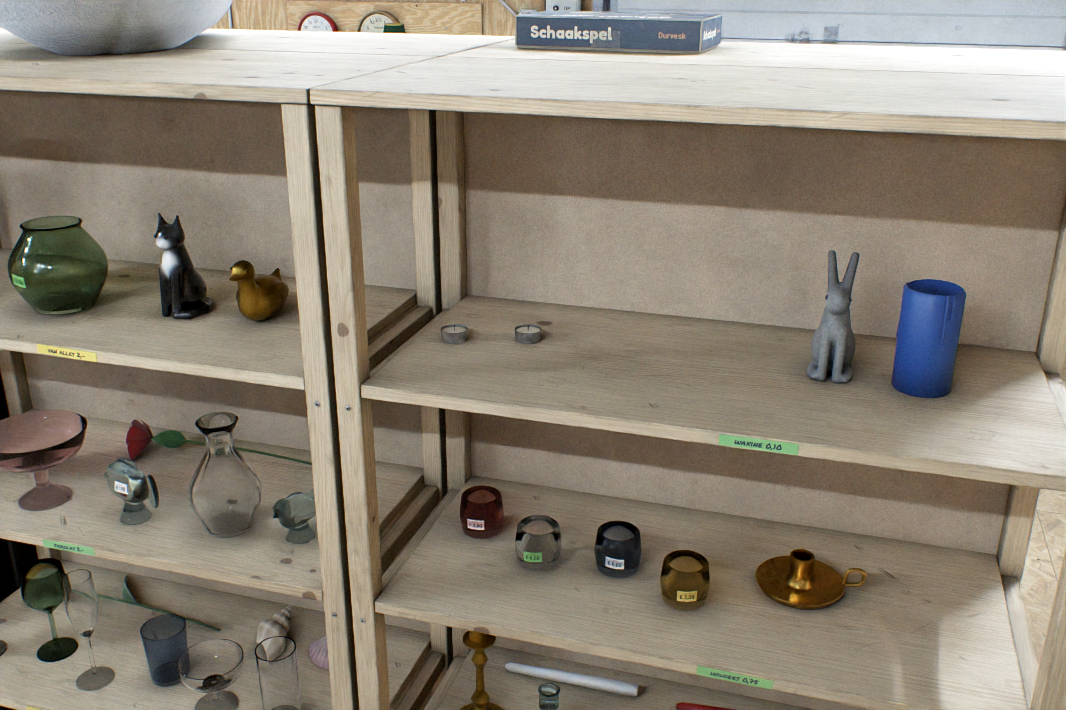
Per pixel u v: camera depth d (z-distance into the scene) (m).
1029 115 0.971
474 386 1.274
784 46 1.674
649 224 1.490
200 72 1.304
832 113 0.997
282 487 1.690
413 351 1.385
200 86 1.193
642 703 1.703
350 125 1.180
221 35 1.876
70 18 1.408
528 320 1.502
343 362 1.271
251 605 1.956
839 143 1.373
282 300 1.497
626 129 1.451
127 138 1.705
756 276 1.469
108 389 1.909
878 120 0.987
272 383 1.317
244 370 1.324
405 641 1.855
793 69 1.346
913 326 1.223
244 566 1.472
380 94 1.130
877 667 1.266
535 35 1.619
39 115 1.742
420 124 1.513
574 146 1.482
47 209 1.806
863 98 1.081
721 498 1.609
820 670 1.261
